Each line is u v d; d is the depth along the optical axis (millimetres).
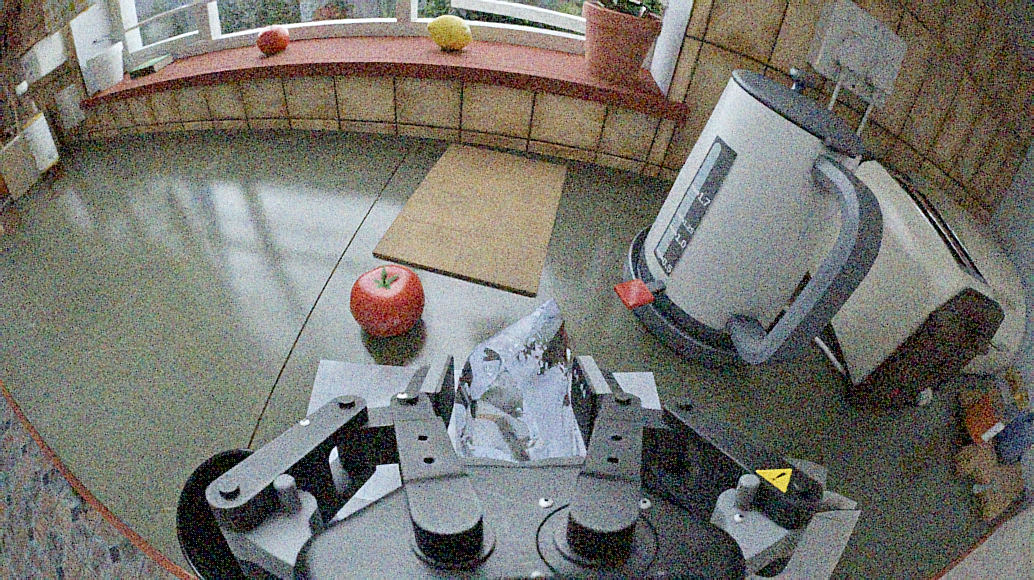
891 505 215
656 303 351
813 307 193
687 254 300
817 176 196
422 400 111
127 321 282
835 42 305
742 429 285
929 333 200
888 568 169
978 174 335
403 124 545
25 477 530
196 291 323
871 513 215
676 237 308
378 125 548
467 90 495
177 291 319
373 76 489
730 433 88
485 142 551
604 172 533
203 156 498
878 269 284
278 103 527
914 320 224
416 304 304
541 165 518
